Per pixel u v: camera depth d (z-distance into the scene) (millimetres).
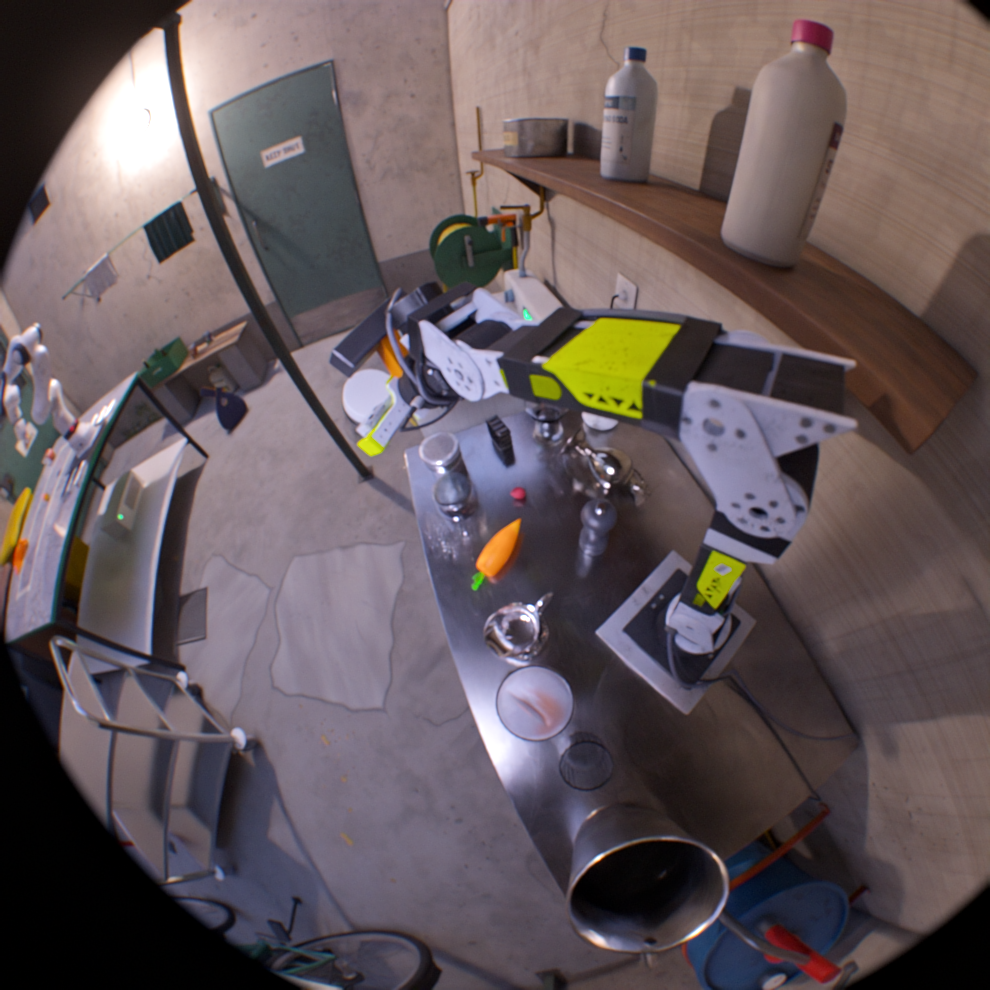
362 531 1438
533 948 406
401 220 2027
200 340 1738
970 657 196
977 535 200
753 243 215
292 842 529
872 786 314
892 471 297
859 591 368
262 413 1889
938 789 180
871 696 347
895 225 201
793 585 500
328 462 1665
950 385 152
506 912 521
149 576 895
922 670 263
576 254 859
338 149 1421
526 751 383
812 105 120
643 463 697
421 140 1640
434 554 564
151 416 1770
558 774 364
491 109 1003
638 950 113
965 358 186
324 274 2028
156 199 831
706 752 378
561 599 529
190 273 1365
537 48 549
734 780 345
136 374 980
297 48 729
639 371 175
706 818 311
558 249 953
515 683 321
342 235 1889
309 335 2306
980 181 101
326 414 1262
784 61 110
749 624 487
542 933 462
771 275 210
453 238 1252
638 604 512
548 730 299
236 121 871
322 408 1231
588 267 826
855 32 100
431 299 285
